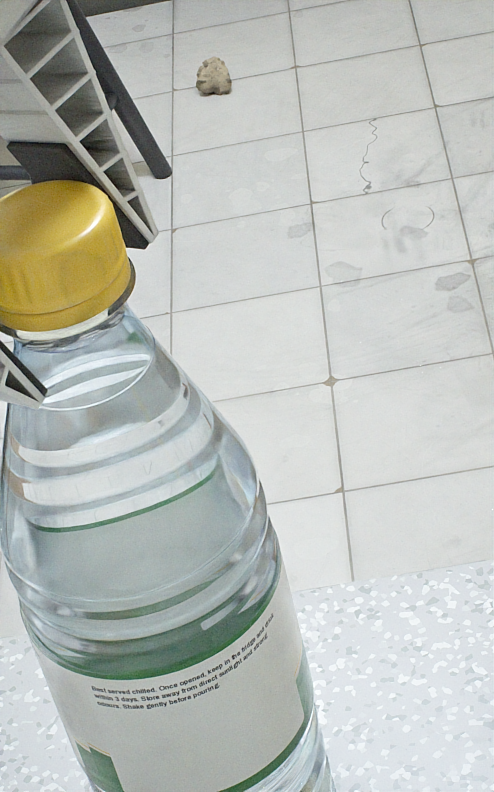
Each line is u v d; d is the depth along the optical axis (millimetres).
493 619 542
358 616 554
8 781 530
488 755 501
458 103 2572
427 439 2008
